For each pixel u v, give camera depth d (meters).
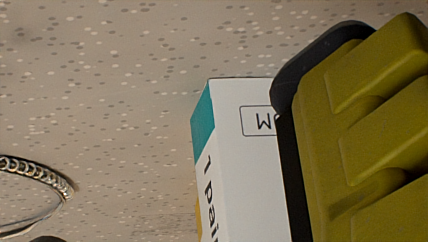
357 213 0.092
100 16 0.257
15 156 0.330
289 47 0.281
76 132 0.318
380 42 0.104
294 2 0.260
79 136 0.321
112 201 0.374
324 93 0.108
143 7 0.255
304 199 0.102
